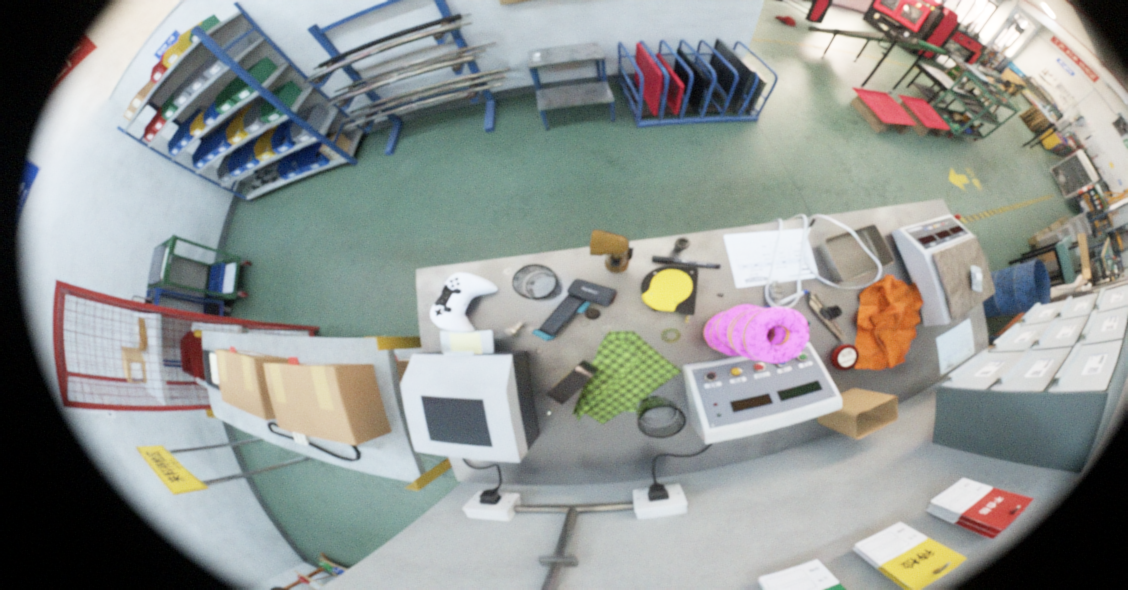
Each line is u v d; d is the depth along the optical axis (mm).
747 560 142
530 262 684
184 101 681
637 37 1673
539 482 482
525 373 558
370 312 1562
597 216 1699
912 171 1702
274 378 449
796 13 2887
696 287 600
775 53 2313
